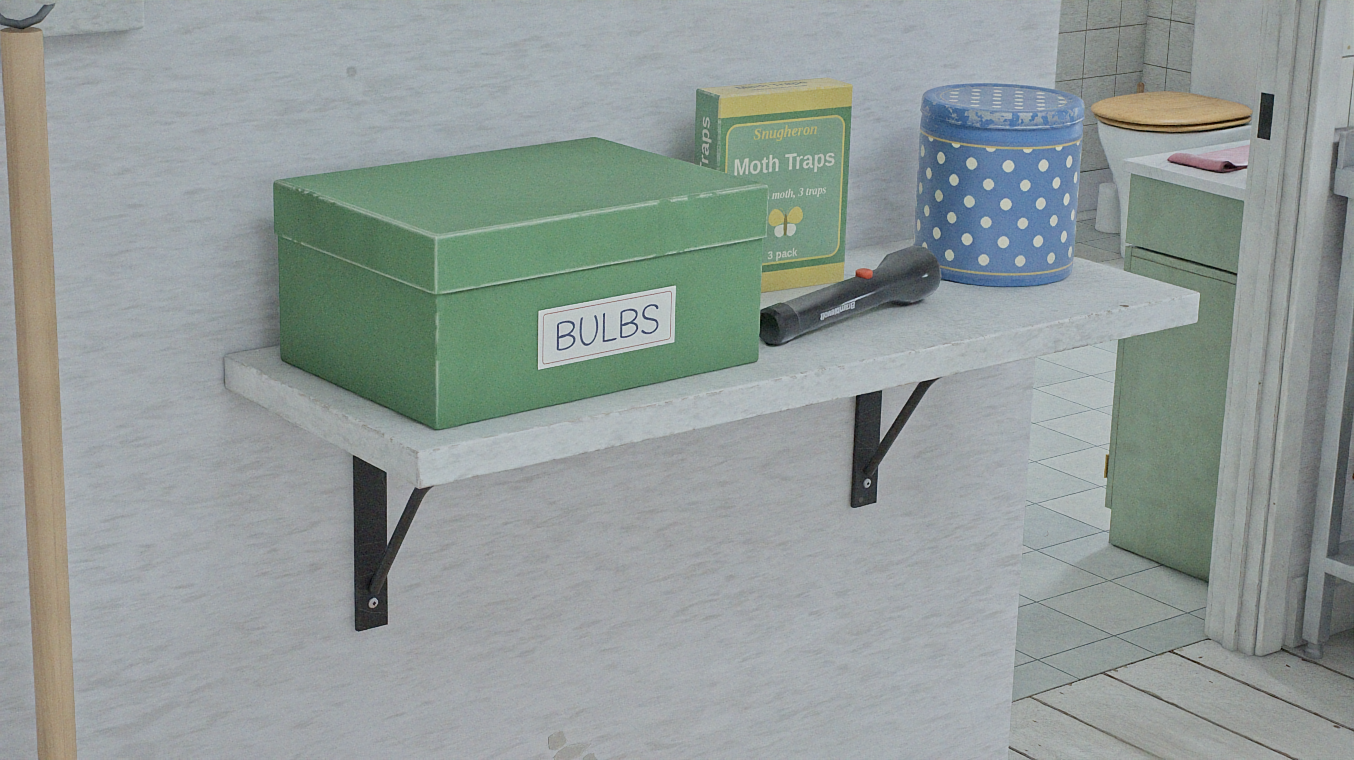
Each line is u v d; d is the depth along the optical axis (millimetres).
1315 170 4354
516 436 1387
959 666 1993
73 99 1416
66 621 1433
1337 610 4717
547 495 1695
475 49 1572
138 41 1432
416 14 1539
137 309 1473
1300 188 4368
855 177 1795
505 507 1675
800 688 1889
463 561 1665
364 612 1620
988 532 1975
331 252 1431
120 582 1511
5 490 1450
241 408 1532
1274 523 4534
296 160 1513
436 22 1549
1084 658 4580
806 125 1664
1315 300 4445
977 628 1995
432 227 1366
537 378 1418
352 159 1537
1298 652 4640
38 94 1344
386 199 1427
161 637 1538
